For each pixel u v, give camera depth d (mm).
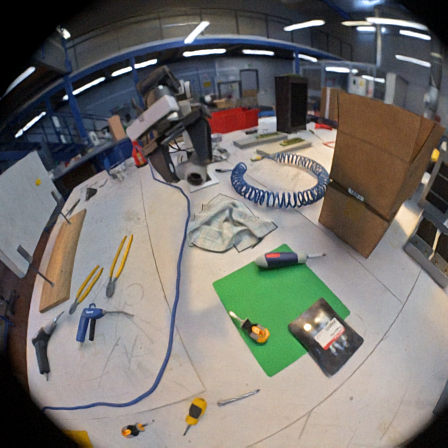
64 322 317
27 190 335
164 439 153
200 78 5459
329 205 467
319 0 2796
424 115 1700
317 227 528
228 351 307
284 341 308
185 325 351
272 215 586
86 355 262
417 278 342
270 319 347
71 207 831
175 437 161
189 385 249
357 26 3622
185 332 339
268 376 260
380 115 228
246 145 1049
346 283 384
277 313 355
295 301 369
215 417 203
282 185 712
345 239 465
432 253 347
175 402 219
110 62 2198
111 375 240
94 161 2615
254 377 264
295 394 228
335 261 434
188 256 495
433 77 1071
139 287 420
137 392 223
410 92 3979
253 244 501
